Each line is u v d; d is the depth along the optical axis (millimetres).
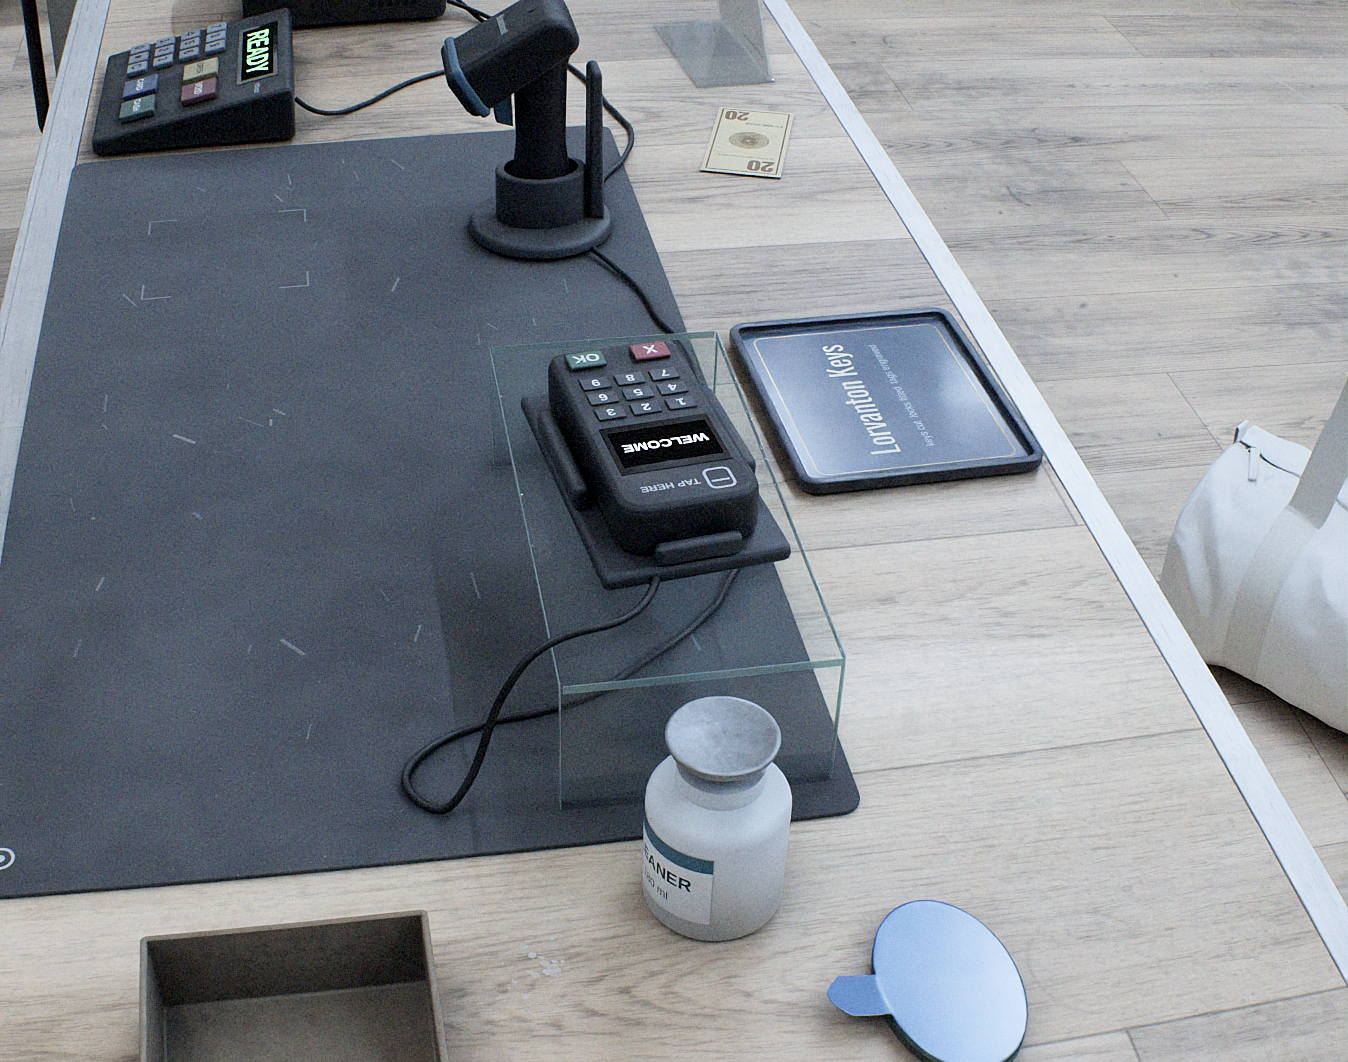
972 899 866
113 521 1081
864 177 1476
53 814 888
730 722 818
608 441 939
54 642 992
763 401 1186
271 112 1486
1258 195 3335
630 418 957
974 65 3768
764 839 809
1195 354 2863
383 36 1694
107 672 974
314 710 956
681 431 947
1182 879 877
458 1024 800
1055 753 948
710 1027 802
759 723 817
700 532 914
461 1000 811
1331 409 2748
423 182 1443
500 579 1047
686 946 840
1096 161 3417
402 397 1195
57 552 1056
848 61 3757
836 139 1532
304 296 1297
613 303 1297
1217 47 3930
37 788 902
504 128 1533
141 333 1253
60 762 917
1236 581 2141
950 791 924
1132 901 865
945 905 850
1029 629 1028
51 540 1064
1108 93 3684
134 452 1139
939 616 1035
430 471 1130
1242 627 2153
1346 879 1971
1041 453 1148
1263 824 907
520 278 1323
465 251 1353
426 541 1074
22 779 906
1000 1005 802
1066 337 2889
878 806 915
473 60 1264
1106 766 940
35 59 2933
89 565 1047
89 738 932
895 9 4011
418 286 1311
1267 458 2210
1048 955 838
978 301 1320
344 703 961
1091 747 951
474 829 892
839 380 1218
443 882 867
